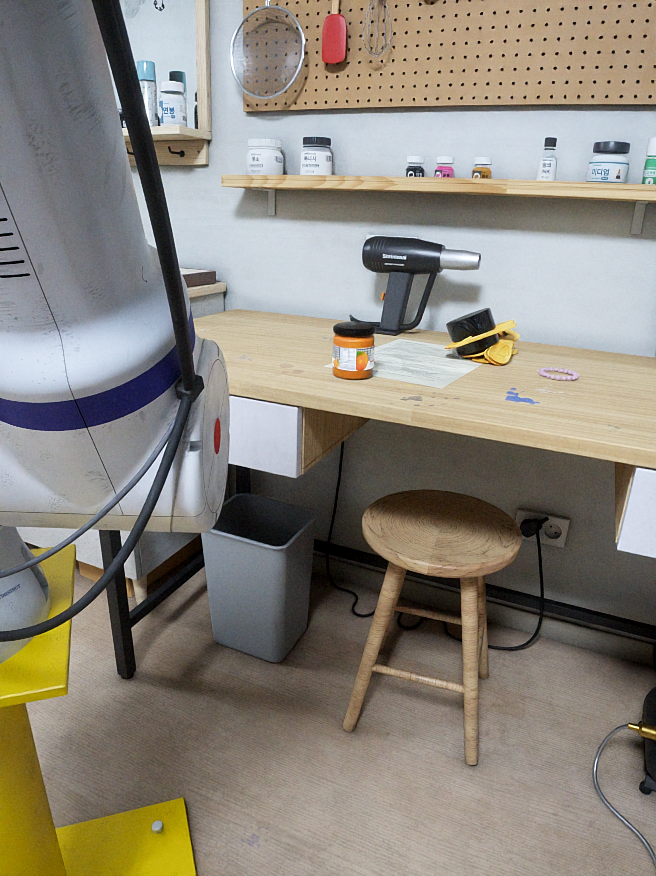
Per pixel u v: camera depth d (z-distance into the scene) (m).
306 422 0.911
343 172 1.344
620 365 1.095
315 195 1.387
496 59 1.134
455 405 0.826
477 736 1.123
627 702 1.295
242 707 1.254
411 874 0.935
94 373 0.343
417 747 1.173
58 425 0.363
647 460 0.699
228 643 1.418
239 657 1.396
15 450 0.396
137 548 1.422
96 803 1.029
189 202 1.528
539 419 0.783
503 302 1.293
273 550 1.254
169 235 0.301
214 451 0.481
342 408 0.844
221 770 1.107
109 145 0.296
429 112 1.230
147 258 0.367
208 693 1.287
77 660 1.361
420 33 1.172
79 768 1.094
